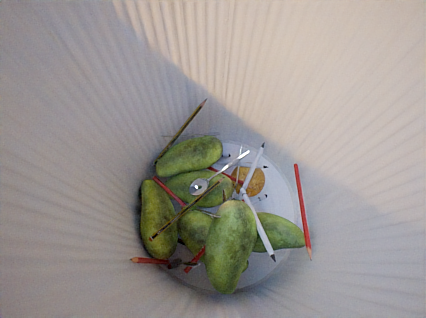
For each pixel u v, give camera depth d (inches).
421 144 7.62
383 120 9.15
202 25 10.74
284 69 12.26
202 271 16.52
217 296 14.97
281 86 13.23
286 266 15.62
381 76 8.76
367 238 8.95
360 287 7.18
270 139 18.08
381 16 7.85
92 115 10.00
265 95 14.54
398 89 8.26
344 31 9.03
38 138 7.14
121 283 7.98
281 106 14.49
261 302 11.36
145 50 10.61
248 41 11.52
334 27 9.20
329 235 12.22
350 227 10.45
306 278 11.11
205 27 10.87
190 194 17.03
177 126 17.39
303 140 14.97
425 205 6.89
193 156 17.12
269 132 17.38
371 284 6.97
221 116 17.71
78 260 6.78
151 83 12.47
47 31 6.95
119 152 13.15
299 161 16.46
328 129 12.47
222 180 17.04
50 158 7.69
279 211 18.25
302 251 14.61
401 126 8.42
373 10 7.90
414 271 5.95
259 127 17.61
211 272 13.03
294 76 12.21
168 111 15.31
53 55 7.43
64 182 8.22
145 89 12.47
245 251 12.95
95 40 8.57
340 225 11.51
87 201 9.64
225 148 20.77
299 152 16.02
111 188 12.64
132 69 10.86
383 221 8.47
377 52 8.49
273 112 15.40
